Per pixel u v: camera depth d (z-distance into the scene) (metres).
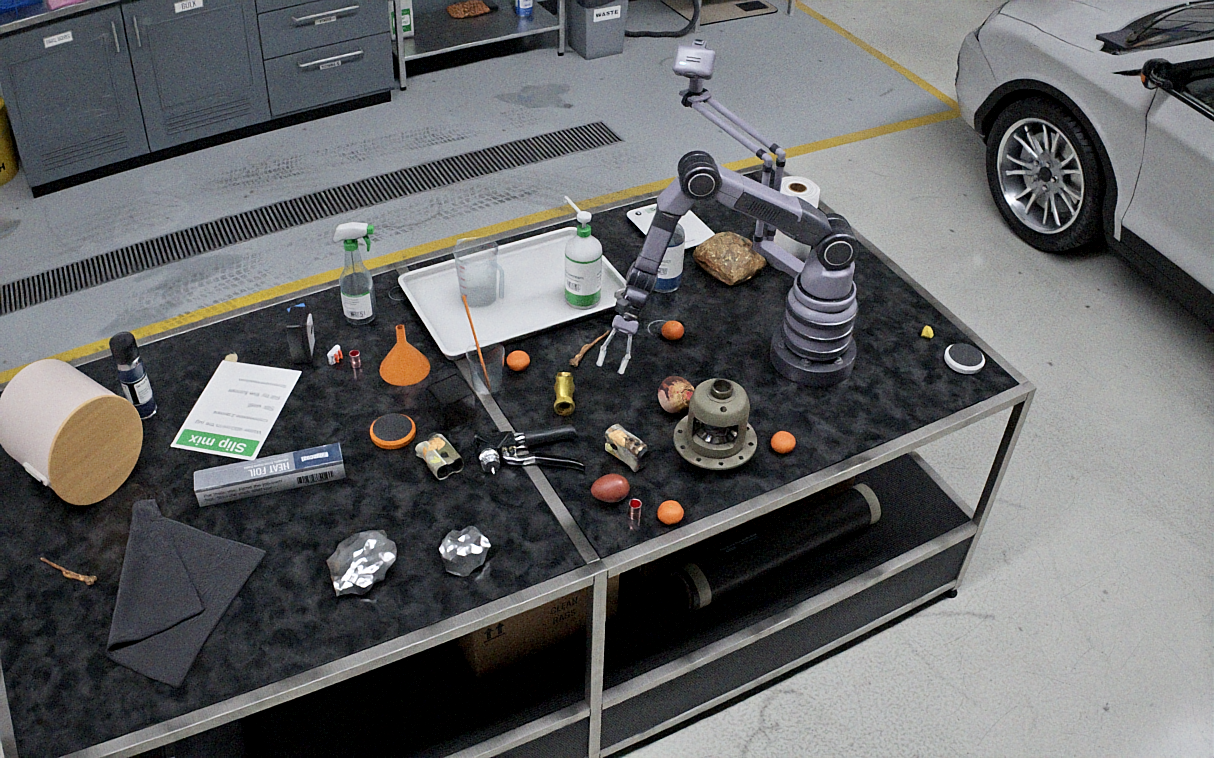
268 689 1.931
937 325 2.770
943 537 2.894
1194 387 3.863
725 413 2.266
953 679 2.923
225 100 4.790
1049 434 3.659
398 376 2.547
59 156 4.530
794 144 5.064
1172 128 3.614
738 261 2.837
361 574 2.095
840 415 2.513
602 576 2.176
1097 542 3.295
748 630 2.665
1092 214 4.120
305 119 5.125
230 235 4.419
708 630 2.663
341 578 2.086
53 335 3.926
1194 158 3.569
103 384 2.527
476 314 2.747
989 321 4.117
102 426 2.177
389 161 4.865
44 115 4.379
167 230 4.449
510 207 4.598
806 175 4.859
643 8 6.210
